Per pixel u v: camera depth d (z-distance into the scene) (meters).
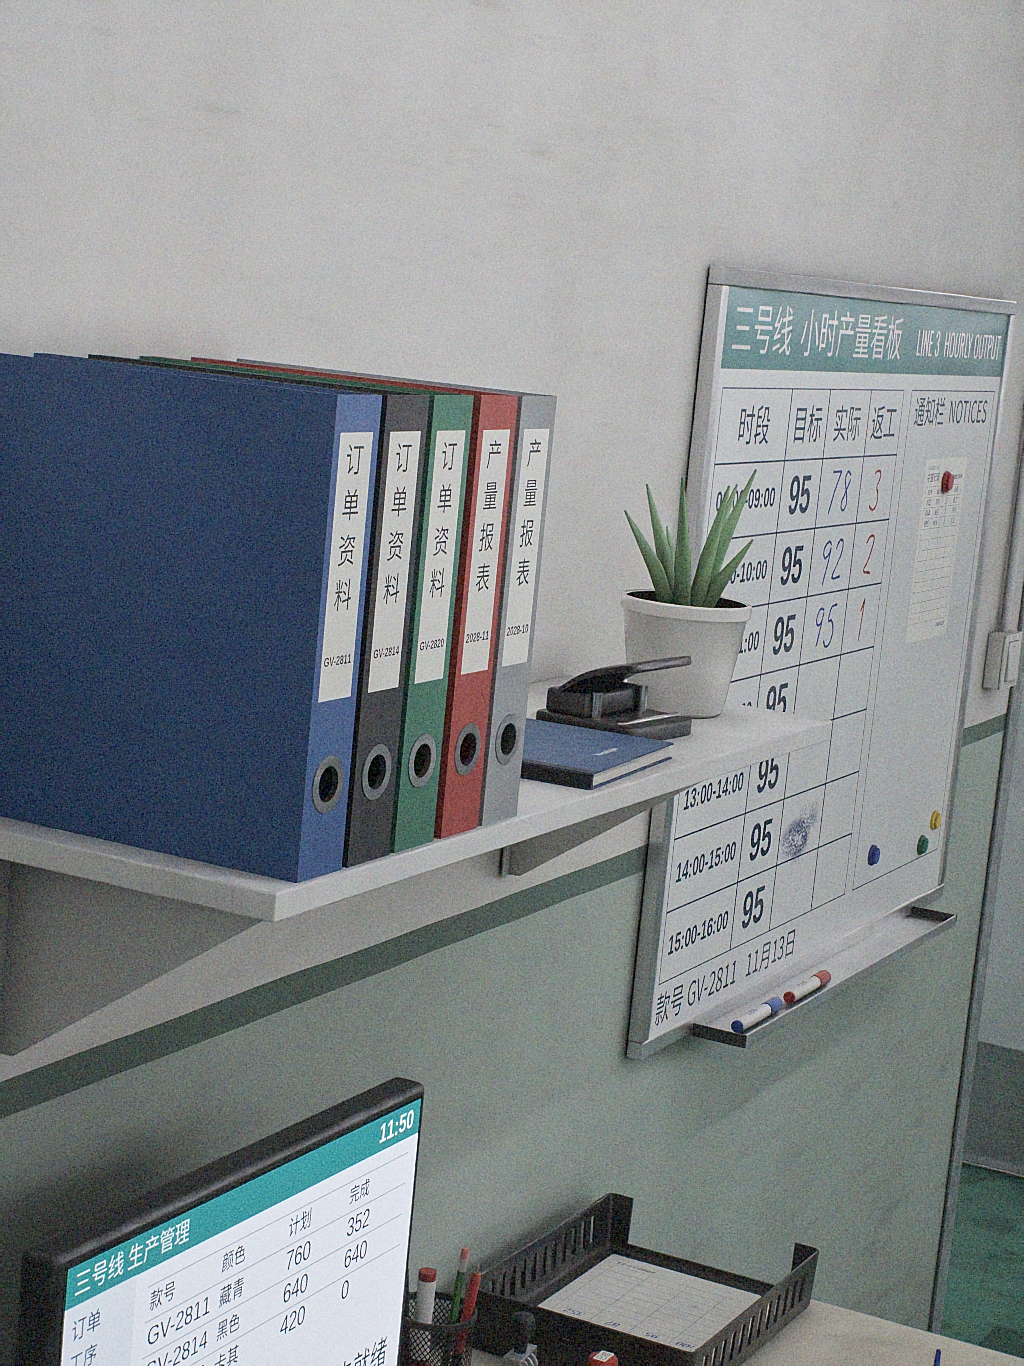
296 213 2.041
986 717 4.008
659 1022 2.954
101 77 1.793
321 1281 2.013
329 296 2.104
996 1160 5.530
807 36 2.923
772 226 2.920
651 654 2.406
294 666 1.627
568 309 2.495
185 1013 2.082
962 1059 4.200
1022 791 5.422
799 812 3.264
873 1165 3.850
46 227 1.765
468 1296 2.412
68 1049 1.943
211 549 1.648
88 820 1.716
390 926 2.370
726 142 2.768
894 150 3.237
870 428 3.273
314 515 1.609
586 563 2.622
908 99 3.253
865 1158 3.808
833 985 3.264
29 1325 1.702
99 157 1.805
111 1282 1.746
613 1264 2.813
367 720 1.690
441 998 2.486
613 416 2.624
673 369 2.739
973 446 3.672
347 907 2.292
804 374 3.037
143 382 1.660
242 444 1.629
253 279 2.001
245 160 1.966
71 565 1.701
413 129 2.181
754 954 3.199
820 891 3.385
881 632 3.439
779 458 3.009
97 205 1.812
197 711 1.665
